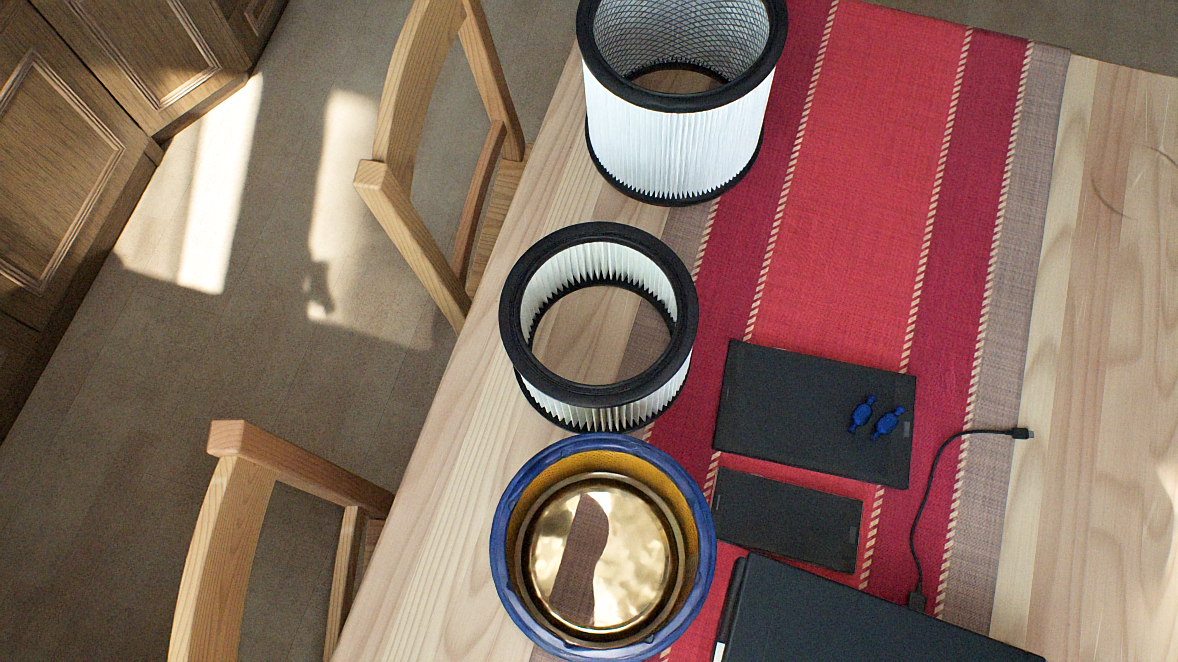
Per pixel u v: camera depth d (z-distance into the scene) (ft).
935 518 2.657
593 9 2.641
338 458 5.208
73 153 5.060
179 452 5.221
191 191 5.873
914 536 2.638
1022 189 3.074
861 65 3.272
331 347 5.467
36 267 5.017
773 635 2.319
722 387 2.777
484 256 4.053
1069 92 3.230
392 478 5.165
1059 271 2.966
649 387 2.420
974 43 3.301
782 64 3.274
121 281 5.629
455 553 2.619
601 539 2.627
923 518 2.658
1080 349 2.863
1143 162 3.121
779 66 3.270
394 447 5.233
